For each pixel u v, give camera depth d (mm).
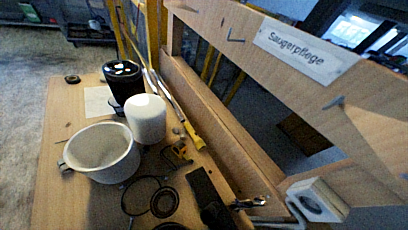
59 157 444
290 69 249
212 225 392
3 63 1627
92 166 417
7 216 830
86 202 385
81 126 532
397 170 175
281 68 262
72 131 510
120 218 379
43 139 469
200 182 465
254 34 289
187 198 450
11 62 1667
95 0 1469
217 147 576
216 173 531
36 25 2161
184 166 520
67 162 289
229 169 542
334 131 219
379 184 207
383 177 187
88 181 418
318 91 222
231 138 475
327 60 201
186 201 444
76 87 658
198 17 434
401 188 176
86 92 652
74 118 548
